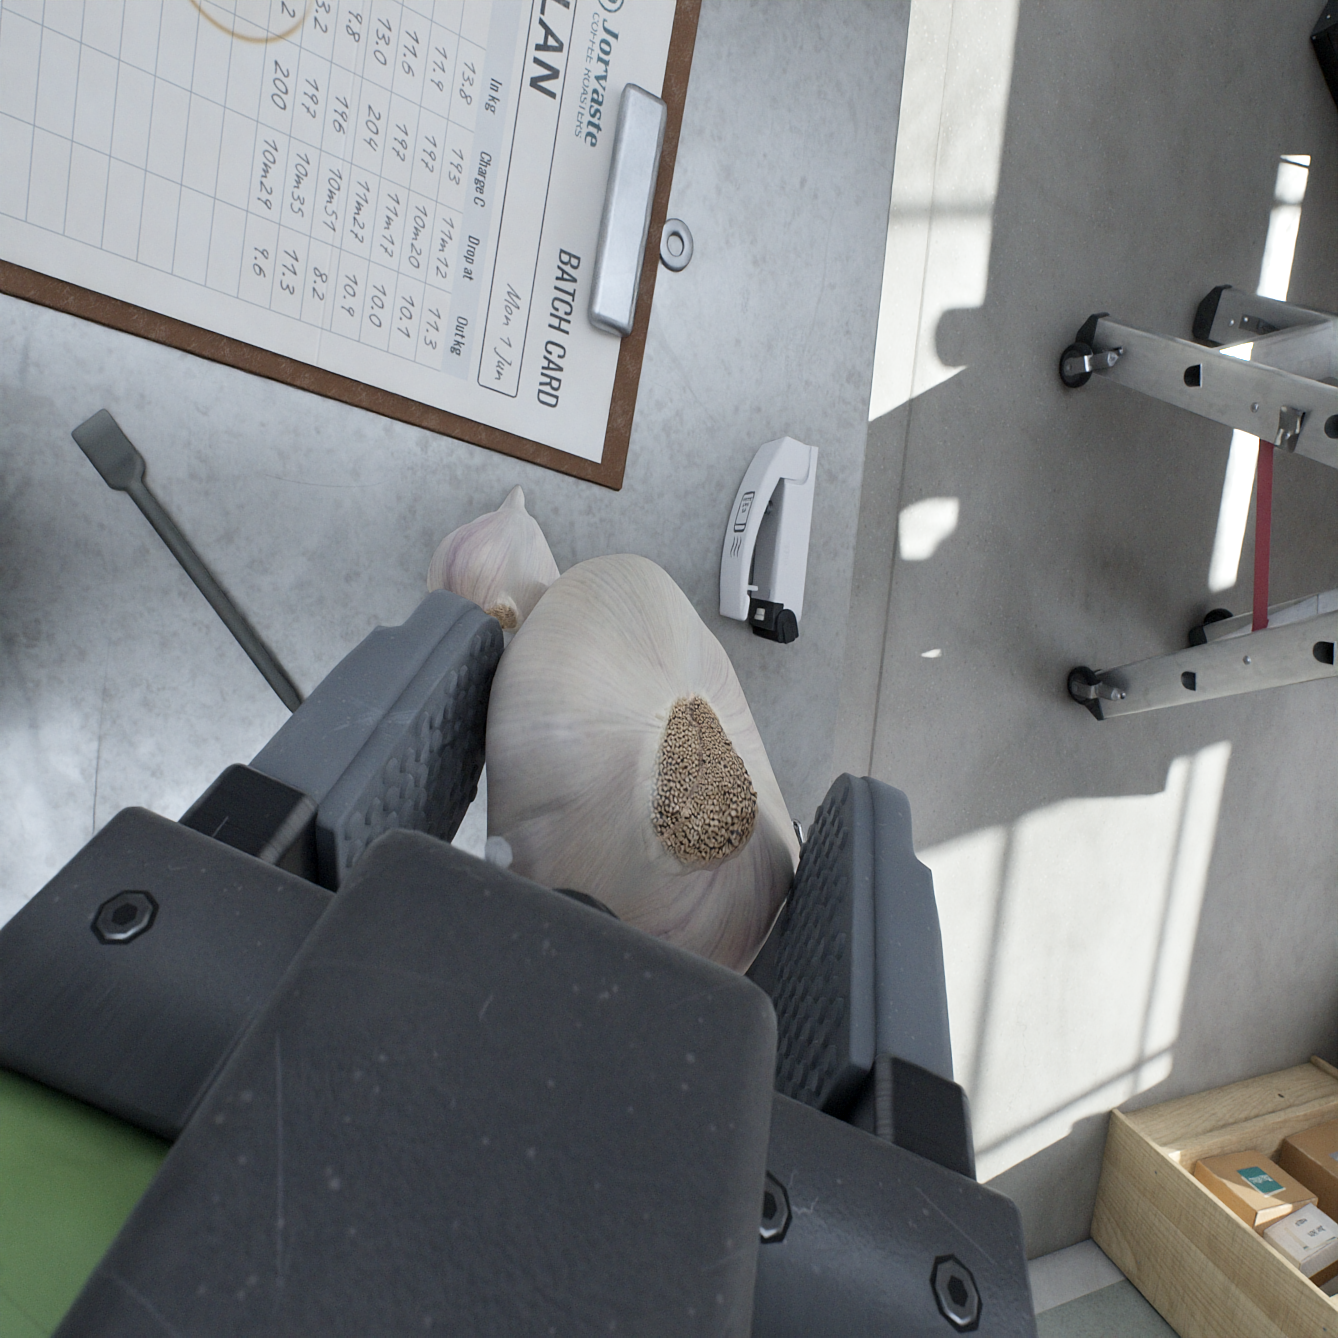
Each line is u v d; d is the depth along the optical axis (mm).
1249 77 1652
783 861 135
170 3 309
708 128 401
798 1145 66
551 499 403
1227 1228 1774
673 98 388
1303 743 2130
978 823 1716
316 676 375
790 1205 63
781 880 134
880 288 454
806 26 412
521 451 389
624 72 377
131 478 328
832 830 119
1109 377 1523
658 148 378
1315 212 1797
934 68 1371
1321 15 1694
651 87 382
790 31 409
